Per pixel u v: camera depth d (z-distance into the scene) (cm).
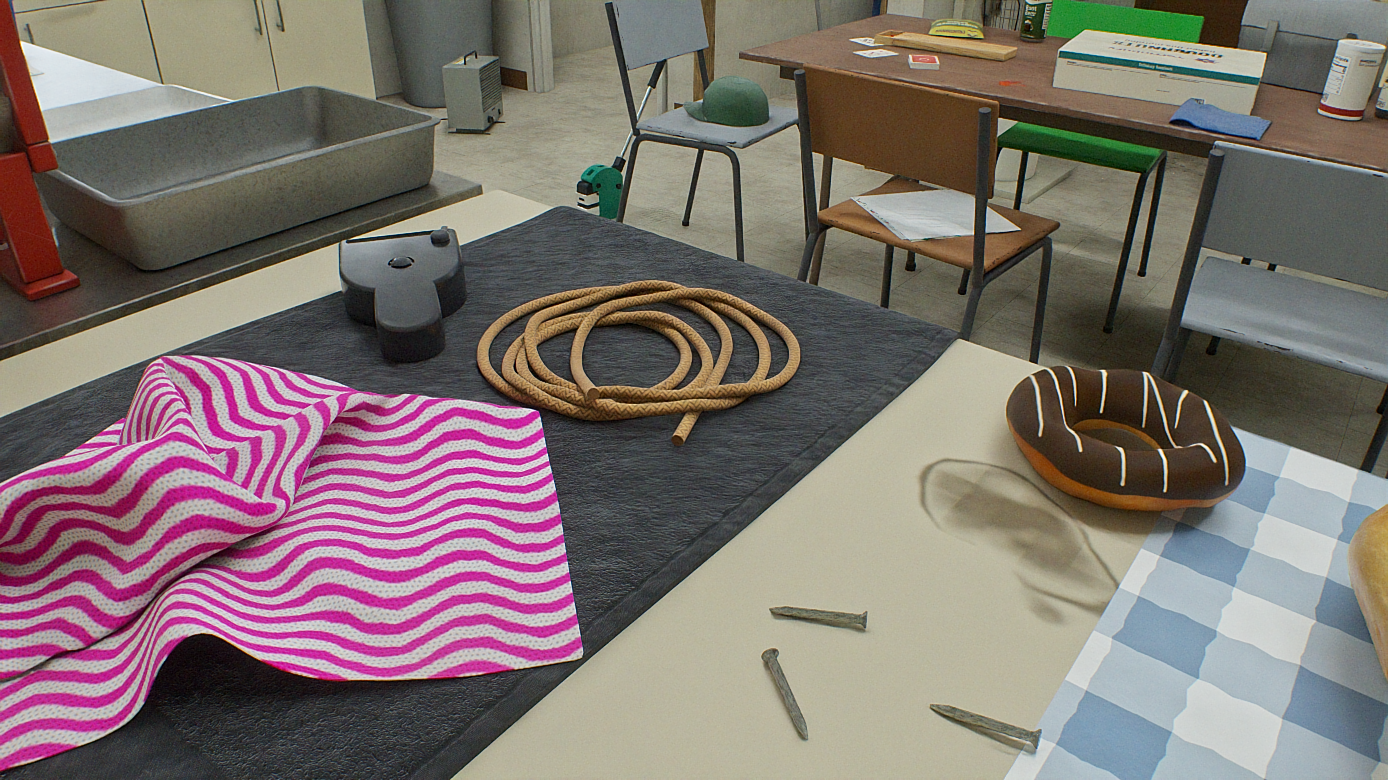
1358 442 210.6
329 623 36.9
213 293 64.5
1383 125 172.9
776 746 32.8
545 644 36.2
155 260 66.8
